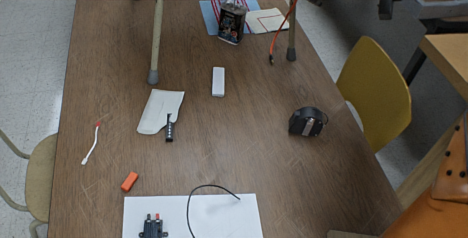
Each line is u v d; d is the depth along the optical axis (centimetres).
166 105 90.9
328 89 95.1
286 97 93.1
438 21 119.8
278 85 96.0
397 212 71.6
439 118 188.3
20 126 185.8
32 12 256.3
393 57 222.1
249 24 113.7
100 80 97.5
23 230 148.6
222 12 102.0
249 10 119.4
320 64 101.7
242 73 99.0
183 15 117.5
